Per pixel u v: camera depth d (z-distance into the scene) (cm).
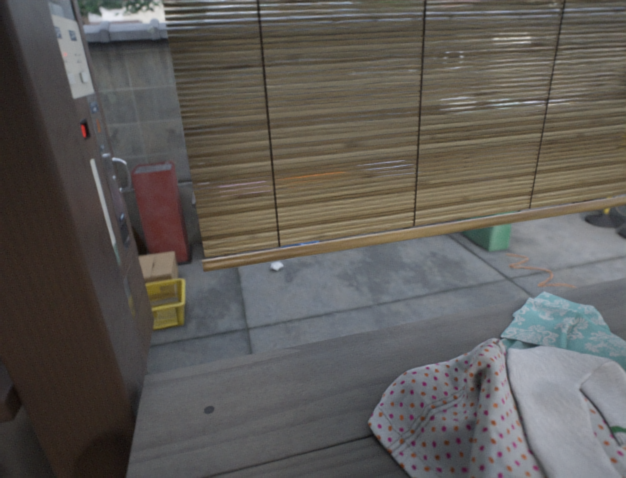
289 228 46.8
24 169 33.7
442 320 57.6
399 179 48.2
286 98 41.2
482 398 38.7
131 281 150.2
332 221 47.8
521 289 206.5
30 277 37.3
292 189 45.1
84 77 126.3
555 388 40.9
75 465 46.7
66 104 38.9
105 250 44.8
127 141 246.8
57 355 40.9
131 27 220.8
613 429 38.2
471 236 261.9
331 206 47.4
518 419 38.7
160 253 235.0
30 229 35.7
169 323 194.9
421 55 42.8
